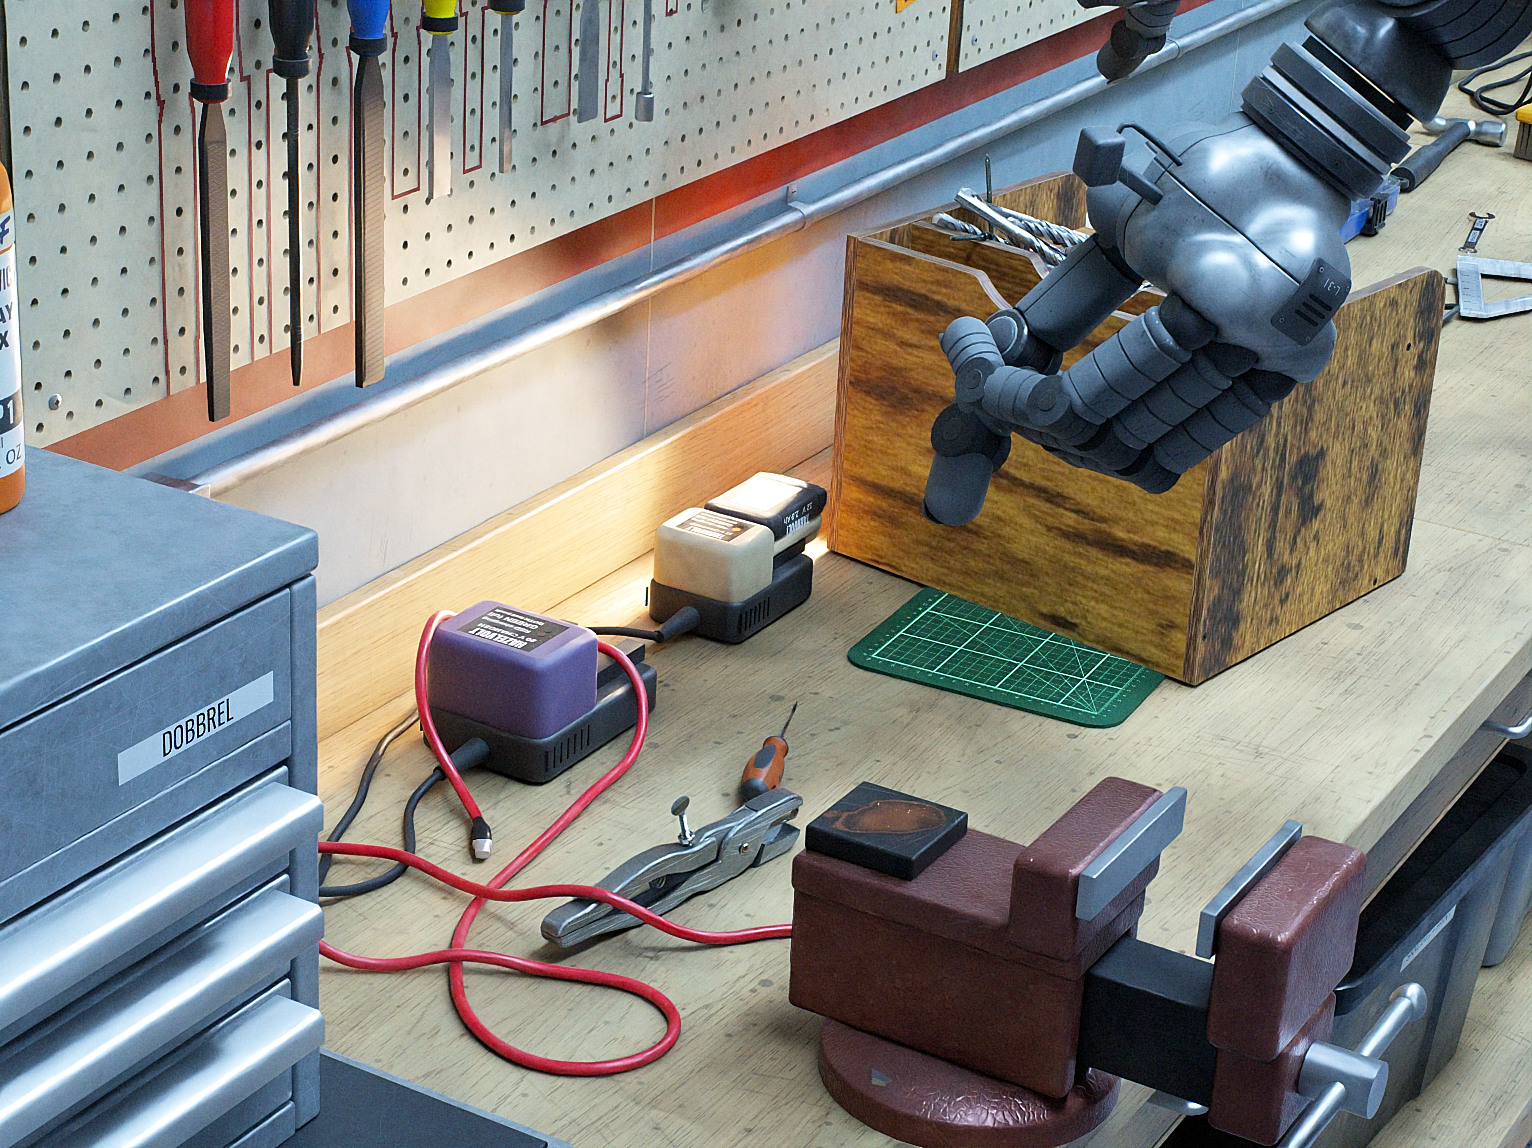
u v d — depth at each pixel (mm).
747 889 1967
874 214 2721
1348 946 1678
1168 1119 2022
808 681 2259
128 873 1400
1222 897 1608
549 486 2351
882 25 2592
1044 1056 1697
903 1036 1743
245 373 1986
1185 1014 1665
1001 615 2379
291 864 1524
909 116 2734
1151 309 1515
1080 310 1602
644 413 2451
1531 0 1507
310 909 1498
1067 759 2163
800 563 2370
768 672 2269
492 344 2204
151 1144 1422
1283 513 2307
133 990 1421
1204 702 2261
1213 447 1581
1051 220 2576
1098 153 1475
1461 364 3006
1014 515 2348
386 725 2156
